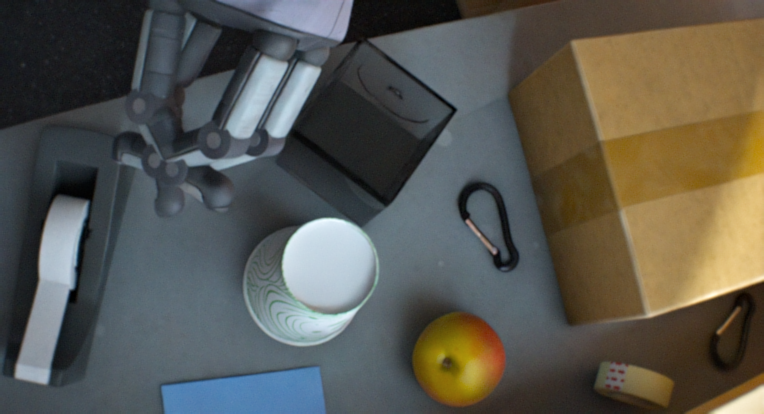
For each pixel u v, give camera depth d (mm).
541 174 570
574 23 627
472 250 569
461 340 495
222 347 516
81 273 467
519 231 580
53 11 1287
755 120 519
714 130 508
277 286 441
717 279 487
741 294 612
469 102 591
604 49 500
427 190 570
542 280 577
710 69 518
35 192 458
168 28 356
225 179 358
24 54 1261
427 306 553
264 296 477
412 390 539
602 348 578
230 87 346
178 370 506
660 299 475
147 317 508
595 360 575
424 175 571
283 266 425
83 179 480
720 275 489
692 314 602
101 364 495
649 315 472
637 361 583
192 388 503
